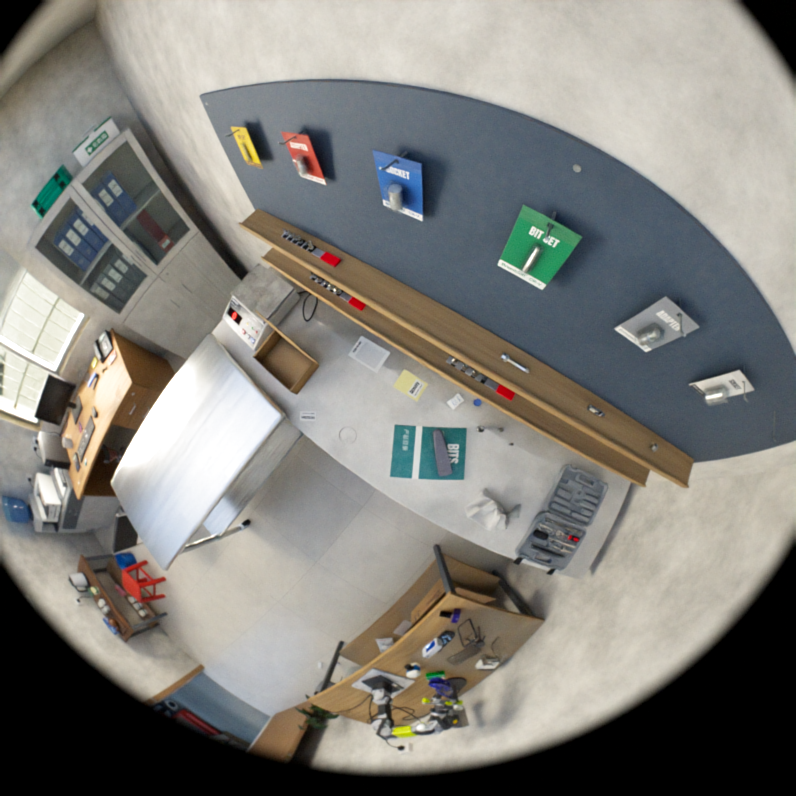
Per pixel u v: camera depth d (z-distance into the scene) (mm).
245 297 1147
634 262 238
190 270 1611
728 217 109
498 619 561
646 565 342
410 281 633
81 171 593
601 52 107
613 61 107
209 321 1995
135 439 830
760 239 78
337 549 1315
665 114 107
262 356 1089
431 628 574
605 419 466
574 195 239
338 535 1369
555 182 244
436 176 346
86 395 1074
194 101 500
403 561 1265
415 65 229
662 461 379
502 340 578
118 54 369
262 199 759
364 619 1006
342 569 1235
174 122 681
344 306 866
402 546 1323
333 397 1028
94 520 844
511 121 219
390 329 821
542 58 150
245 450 854
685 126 97
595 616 325
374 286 660
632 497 699
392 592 1137
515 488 814
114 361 1213
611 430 451
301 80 312
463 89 228
